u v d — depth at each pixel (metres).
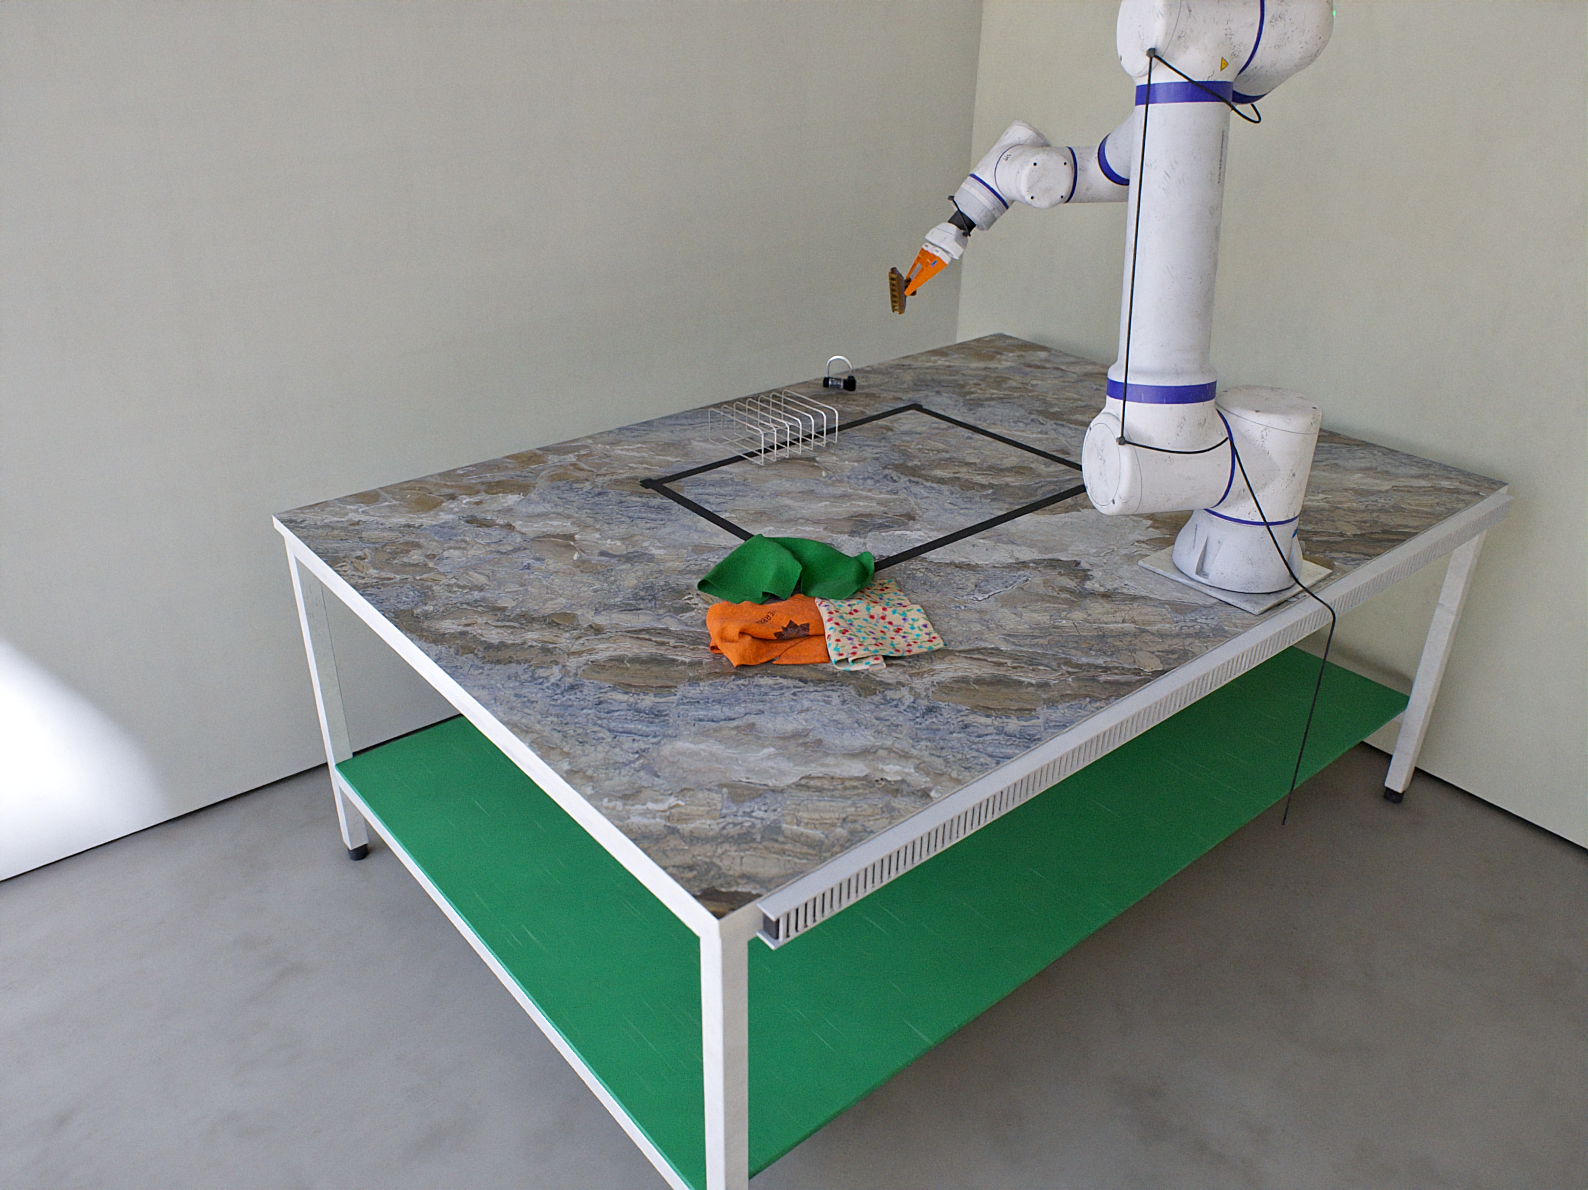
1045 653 1.764
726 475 2.337
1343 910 2.394
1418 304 2.507
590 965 1.903
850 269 3.192
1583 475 2.357
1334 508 2.244
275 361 2.354
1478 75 2.304
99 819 2.469
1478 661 2.620
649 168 2.710
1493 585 2.550
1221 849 2.551
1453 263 2.432
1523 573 2.496
